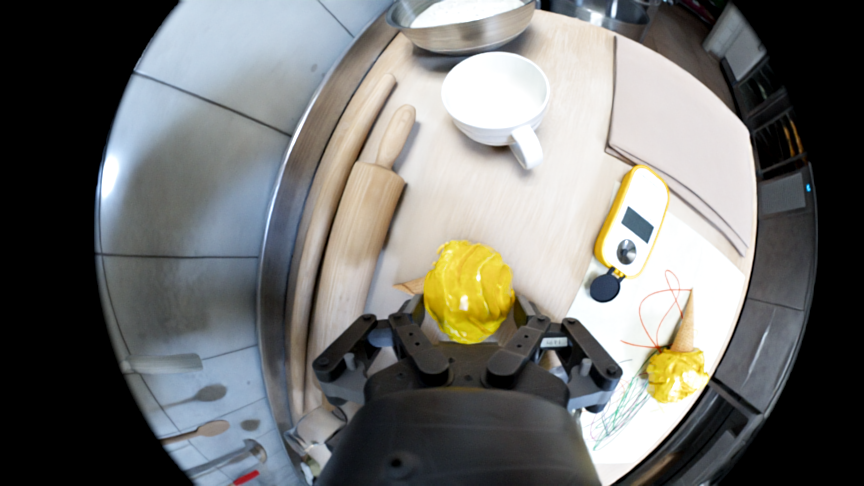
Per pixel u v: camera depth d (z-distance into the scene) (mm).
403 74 243
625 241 145
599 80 171
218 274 165
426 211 219
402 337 90
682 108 127
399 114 189
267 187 221
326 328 184
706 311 117
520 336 90
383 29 230
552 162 188
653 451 502
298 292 235
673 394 83
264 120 172
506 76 169
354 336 93
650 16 217
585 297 172
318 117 235
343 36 198
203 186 120
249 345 228
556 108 187
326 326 183
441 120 221
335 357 74
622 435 130
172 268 84
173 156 62
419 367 67
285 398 300
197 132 85
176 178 76
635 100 151
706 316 116
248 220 205
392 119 191
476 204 206
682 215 141
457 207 211
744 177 82
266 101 160
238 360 197
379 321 121
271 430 250
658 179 135
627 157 156
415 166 226
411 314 127
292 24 116
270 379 258
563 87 185
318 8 127
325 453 276
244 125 147
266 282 243
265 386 245
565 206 183
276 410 265
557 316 179
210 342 141
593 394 56
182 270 102
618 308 161
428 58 234
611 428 139
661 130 141
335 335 187
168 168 60
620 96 158
